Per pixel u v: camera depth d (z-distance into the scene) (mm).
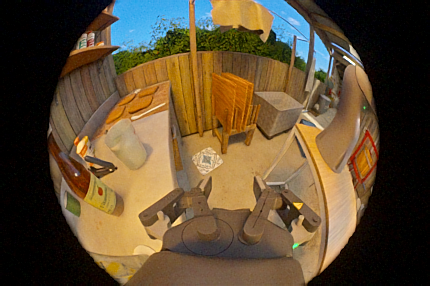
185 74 959
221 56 936
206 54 874
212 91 1170
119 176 215
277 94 1531
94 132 372
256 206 62
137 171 234
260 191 96
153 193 198
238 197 947
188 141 1488
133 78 739
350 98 88
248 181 1062
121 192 183
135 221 142
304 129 383
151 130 352
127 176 219
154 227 51
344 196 113
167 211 71
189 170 1172
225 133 1076
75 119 182
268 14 382
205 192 109
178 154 1032
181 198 94
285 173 1080
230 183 1058
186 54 806
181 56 808
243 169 1169
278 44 1540
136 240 110
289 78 1321
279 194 83
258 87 1381
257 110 1044
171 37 1159
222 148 1259
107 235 80
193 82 1005
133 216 149
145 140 316
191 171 1163
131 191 192
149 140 316
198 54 850
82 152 155
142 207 170
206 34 1332
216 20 408
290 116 1217
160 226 53
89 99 309
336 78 2078
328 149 235
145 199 185
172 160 284
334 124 210
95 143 308
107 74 488
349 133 127
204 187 109
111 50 309
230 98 810
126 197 178
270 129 1271
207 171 1161
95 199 79
